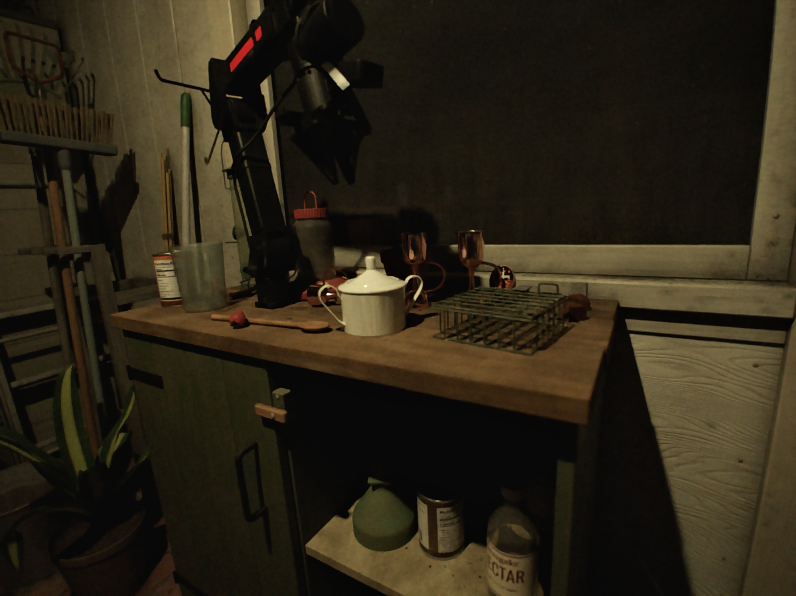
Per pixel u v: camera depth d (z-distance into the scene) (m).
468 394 0.411
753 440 0.650
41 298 1.466
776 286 0.584
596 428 0.619
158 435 0.814
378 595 0.894
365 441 0.810
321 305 0.765
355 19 0.515
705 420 0.680
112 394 1.693
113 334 1.225
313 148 0.568
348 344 0.532
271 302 0.756
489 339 0.520
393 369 0.454
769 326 0.603
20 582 1.088
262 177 0.735
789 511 0.623
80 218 1.553
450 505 0.609
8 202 1.365
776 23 0.553
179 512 0.843
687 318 0.656
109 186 1.524
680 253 0.671
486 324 0.585
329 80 0.548
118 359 1.241
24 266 1.415
